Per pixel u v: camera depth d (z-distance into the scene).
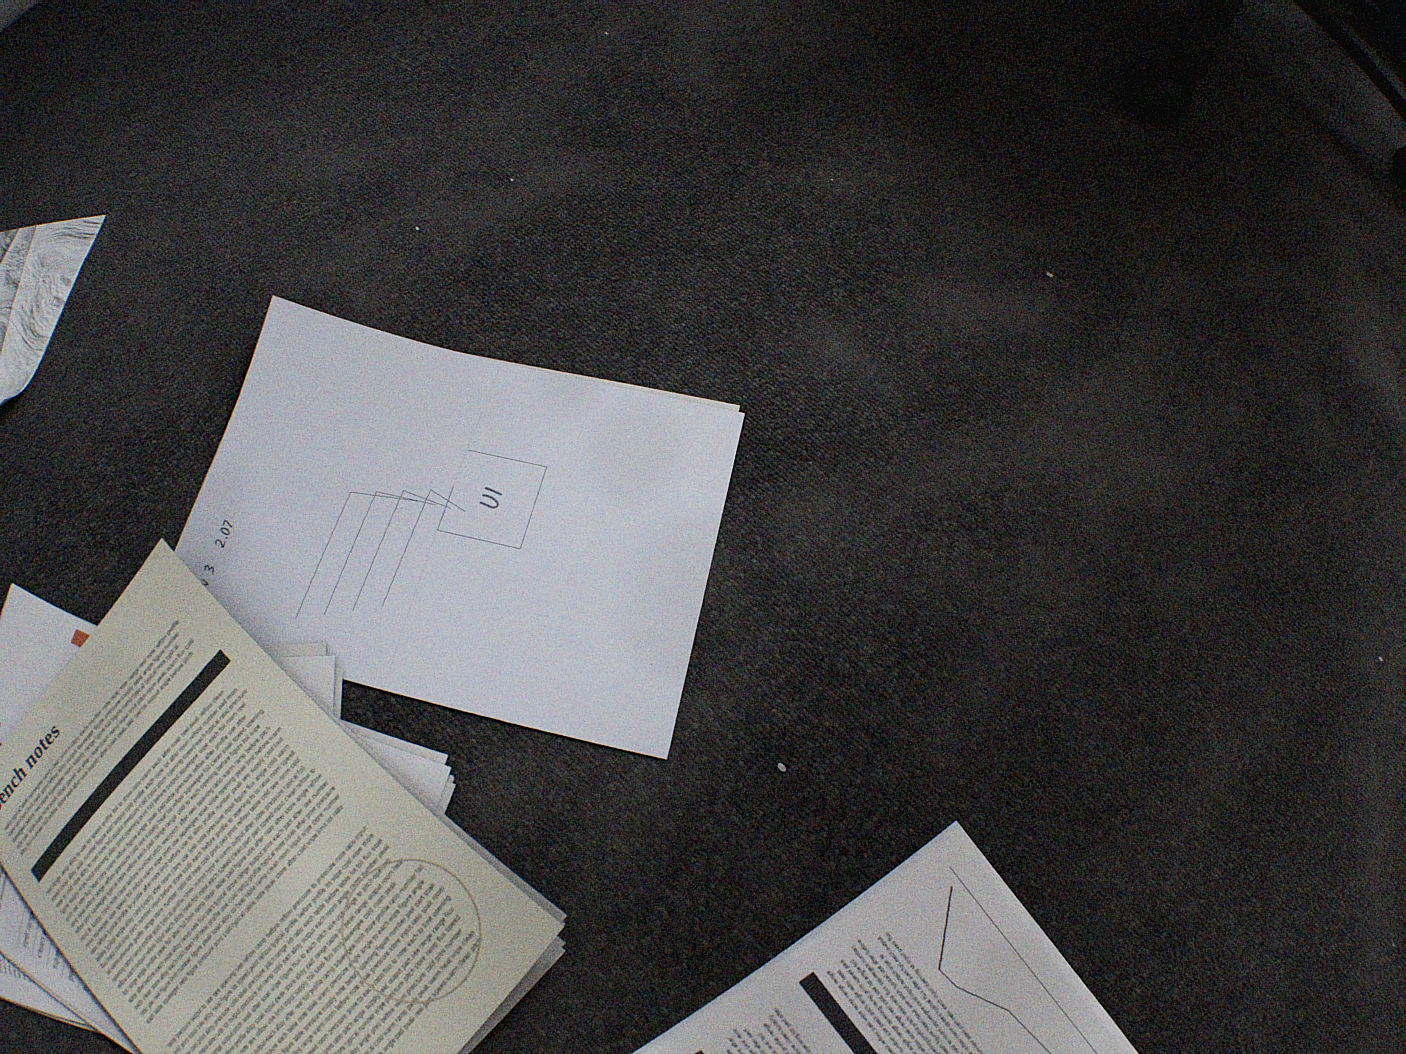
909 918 0.476
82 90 0.732
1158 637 0.559
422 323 0.619
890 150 0.730
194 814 0.457
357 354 0.594
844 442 0.602
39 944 0.410
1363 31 0.938
